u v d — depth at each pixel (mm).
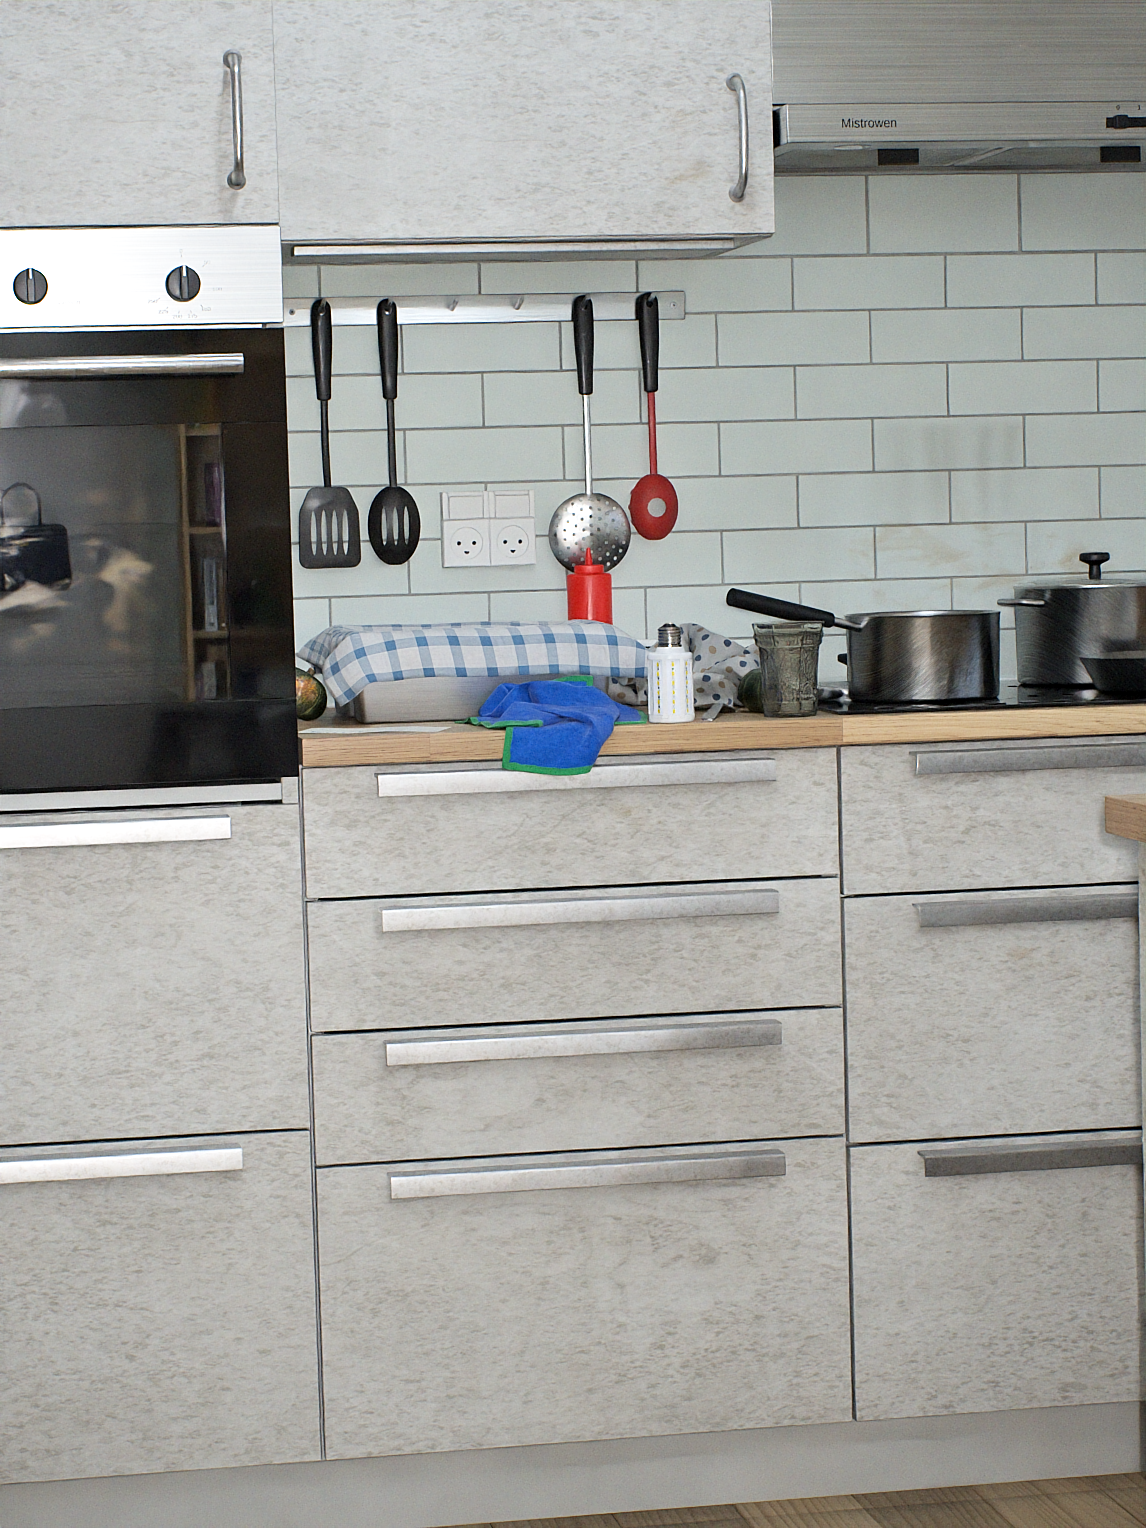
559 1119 3915
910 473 4527
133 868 3816
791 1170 3965
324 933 3856
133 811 3812
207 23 3772
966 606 4551
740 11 4104
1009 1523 3952
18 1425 3833
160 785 3872
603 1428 3947
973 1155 3966
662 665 3898
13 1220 3818
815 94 4148
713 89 4105
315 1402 3888
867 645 4101
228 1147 3827
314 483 4395
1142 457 4579
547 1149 3915
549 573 4453
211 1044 3843
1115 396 4567
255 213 3794
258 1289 3869
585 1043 3880
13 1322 3825
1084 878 4003
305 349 4382
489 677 4061
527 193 4075
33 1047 3809
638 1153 3933
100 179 3763
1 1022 3802
